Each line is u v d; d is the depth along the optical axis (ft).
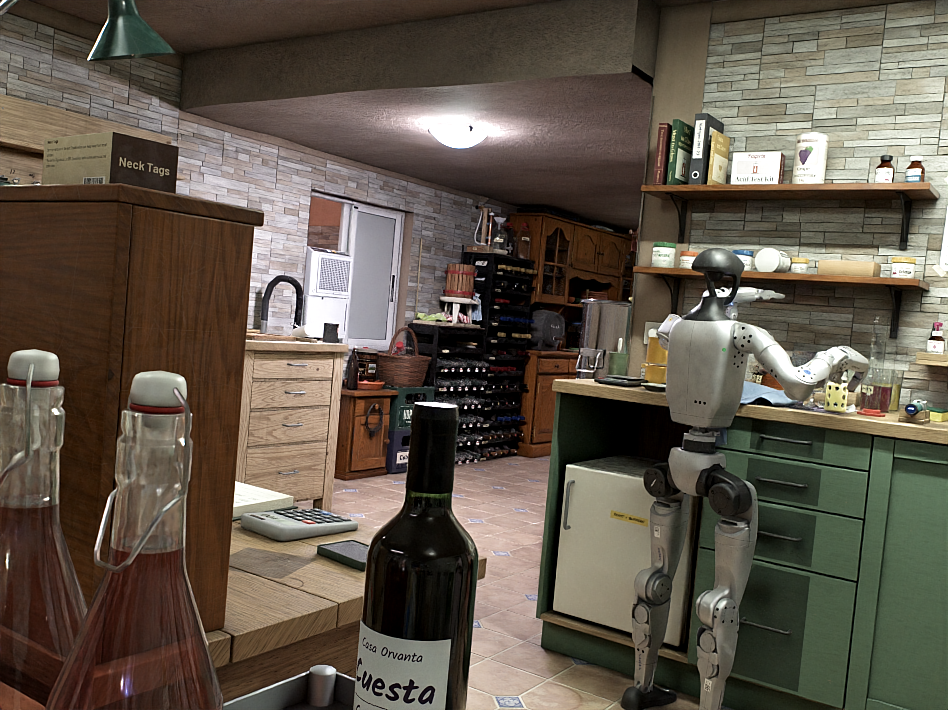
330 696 2.688
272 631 3.052
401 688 1.874
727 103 10.768
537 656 9.663
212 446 2.847
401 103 13.558
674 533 8.506
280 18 12.996
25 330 2.756
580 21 11.137
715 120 10.502
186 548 2.803
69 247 2.628
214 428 2.846
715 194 10.414
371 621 1.913
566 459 9.904
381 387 19.201
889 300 9.741
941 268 9.439
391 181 20.194
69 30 13.769
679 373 8.139
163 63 15.158
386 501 16.764
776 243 10.417
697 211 10.958
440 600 1.875
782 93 10.402
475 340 22.283
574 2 11.187
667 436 11.076
